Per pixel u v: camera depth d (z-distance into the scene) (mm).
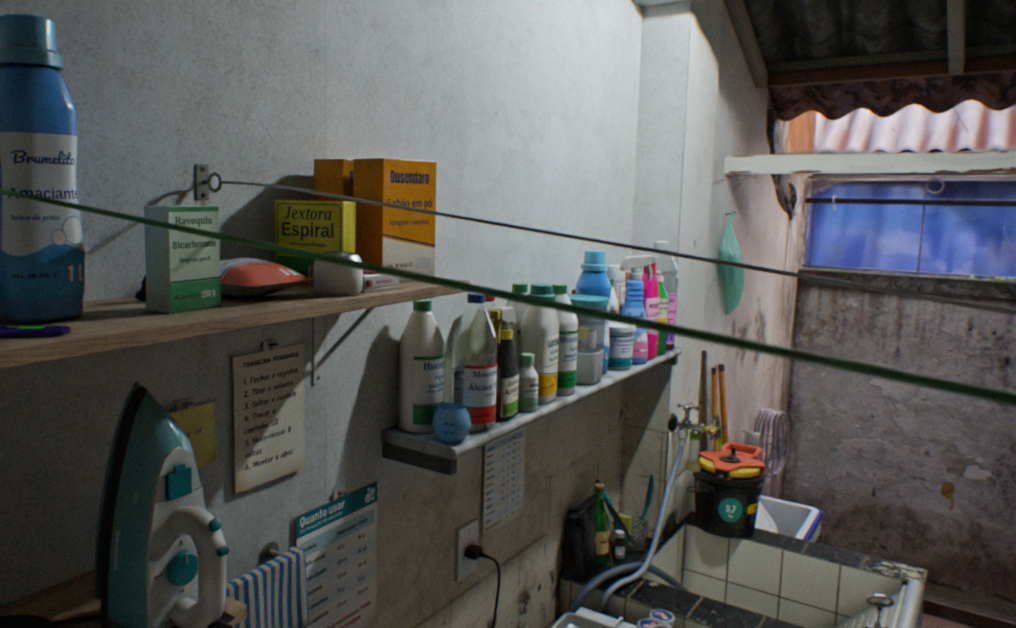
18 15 770
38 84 777
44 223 792
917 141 4056
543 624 2104
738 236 2936
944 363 3540
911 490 3666
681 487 2498
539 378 1638
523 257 1840
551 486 2068
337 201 1125
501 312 1497
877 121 4325
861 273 3689
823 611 2294
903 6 2552
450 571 1703
